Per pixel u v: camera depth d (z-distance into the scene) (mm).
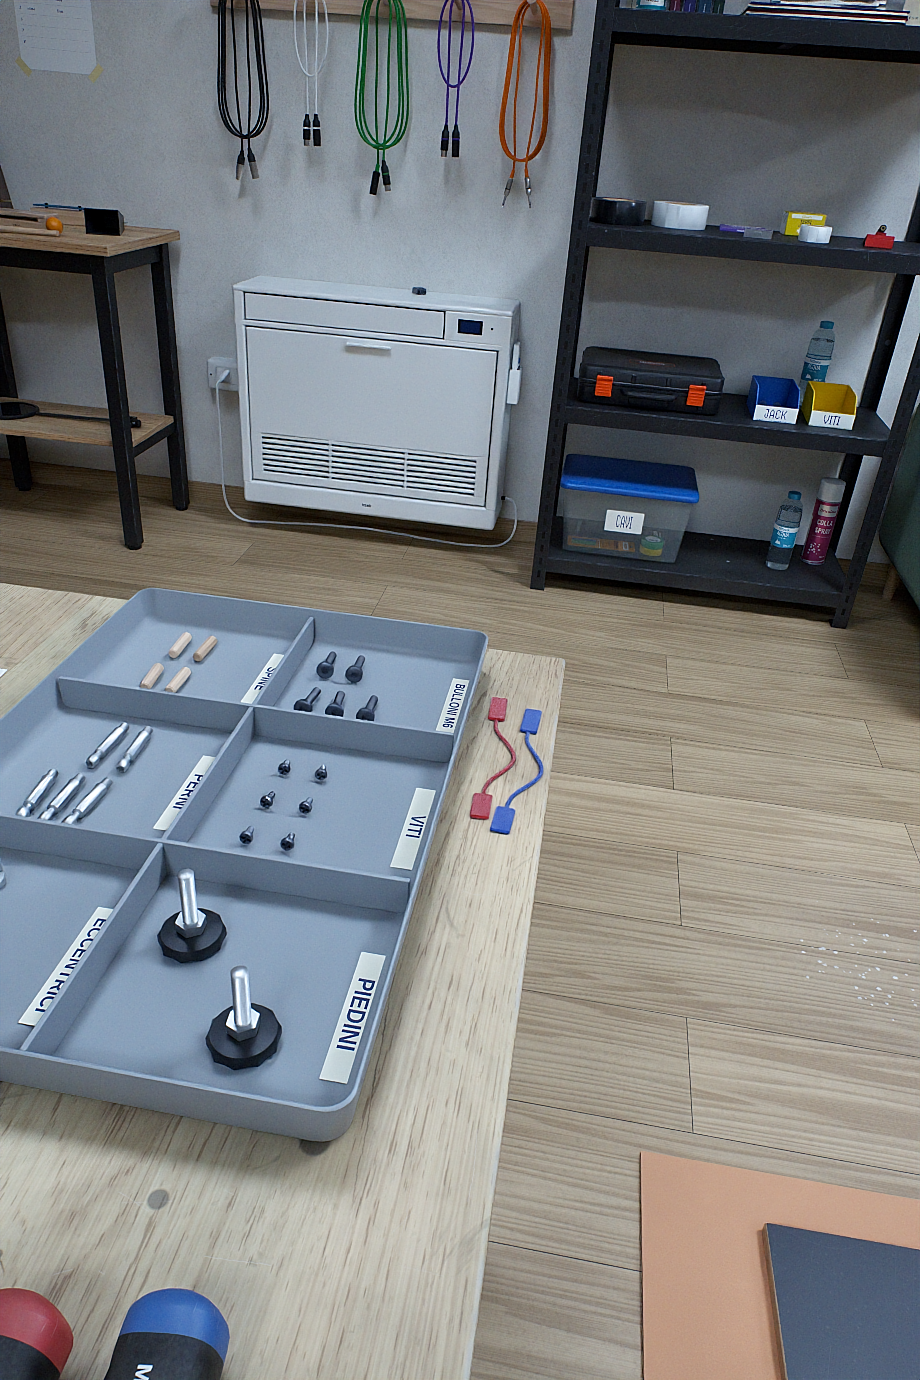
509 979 473
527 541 2940
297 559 2726
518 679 728
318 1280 346
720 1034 1379
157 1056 418
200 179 2582
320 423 2658
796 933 1566
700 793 1882
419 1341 331
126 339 2837
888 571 2718
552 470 2476
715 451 2725
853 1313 1038
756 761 1992
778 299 2503
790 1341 1009
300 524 2951
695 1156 1212
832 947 1544
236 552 2741
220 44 2416
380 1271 350
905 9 1992
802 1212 1151
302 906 502
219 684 688
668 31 1976
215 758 573
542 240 2523
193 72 2457
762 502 2776
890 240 2161
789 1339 1011
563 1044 1346
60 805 552
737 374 2612
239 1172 378
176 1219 361
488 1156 391
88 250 2283
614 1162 1198
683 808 1837
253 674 703
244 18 2379
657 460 2764
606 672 2277
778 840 1771
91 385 2926
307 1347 327
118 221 2421
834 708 2201
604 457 2739
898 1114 1284
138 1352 293
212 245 2663
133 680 685
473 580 2681
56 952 465
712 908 1604
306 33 2374
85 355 2882
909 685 2319
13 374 2884
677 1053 1346
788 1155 1222
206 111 2497
